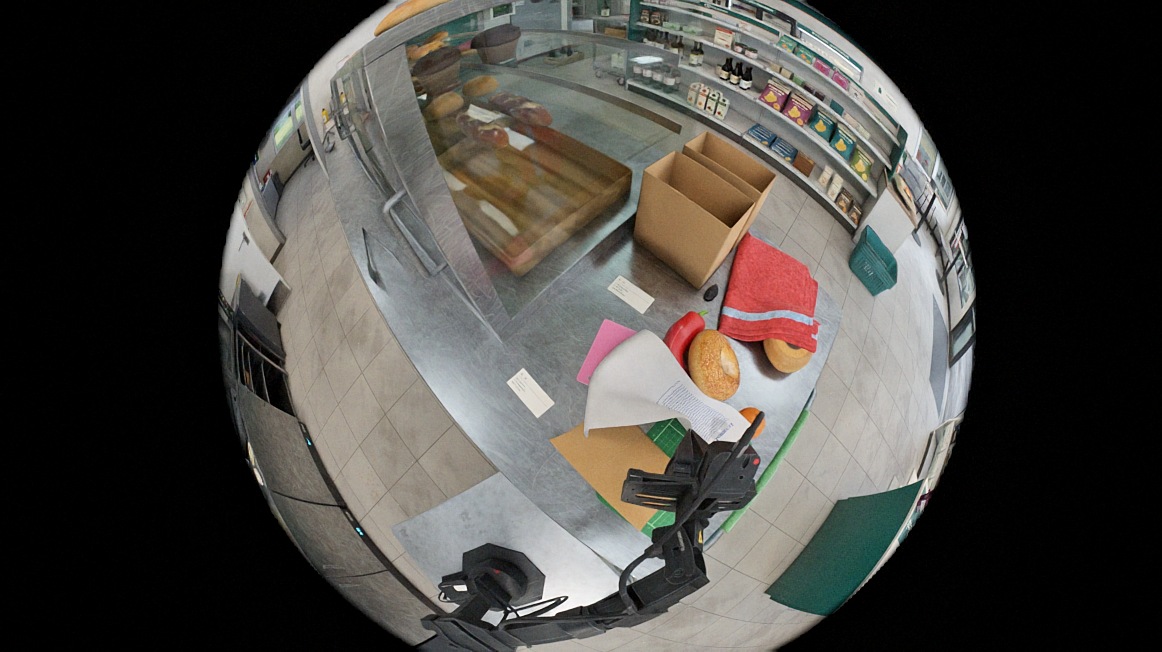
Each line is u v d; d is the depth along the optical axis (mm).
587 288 620
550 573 551
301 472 791
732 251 664
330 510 821
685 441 362
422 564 515
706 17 1309
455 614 188
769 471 553
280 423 853
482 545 565
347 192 775
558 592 524
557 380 551
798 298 604
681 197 479
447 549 553
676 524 227
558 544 588
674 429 516
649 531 442
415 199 238
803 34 1846
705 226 487
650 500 307
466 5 102
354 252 663
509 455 496
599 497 469
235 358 505
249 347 794
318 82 751
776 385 547
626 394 505
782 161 1994
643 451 480
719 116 2139
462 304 604
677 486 289
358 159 792
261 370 961
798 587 698
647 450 482
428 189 243
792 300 601
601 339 580
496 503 624
